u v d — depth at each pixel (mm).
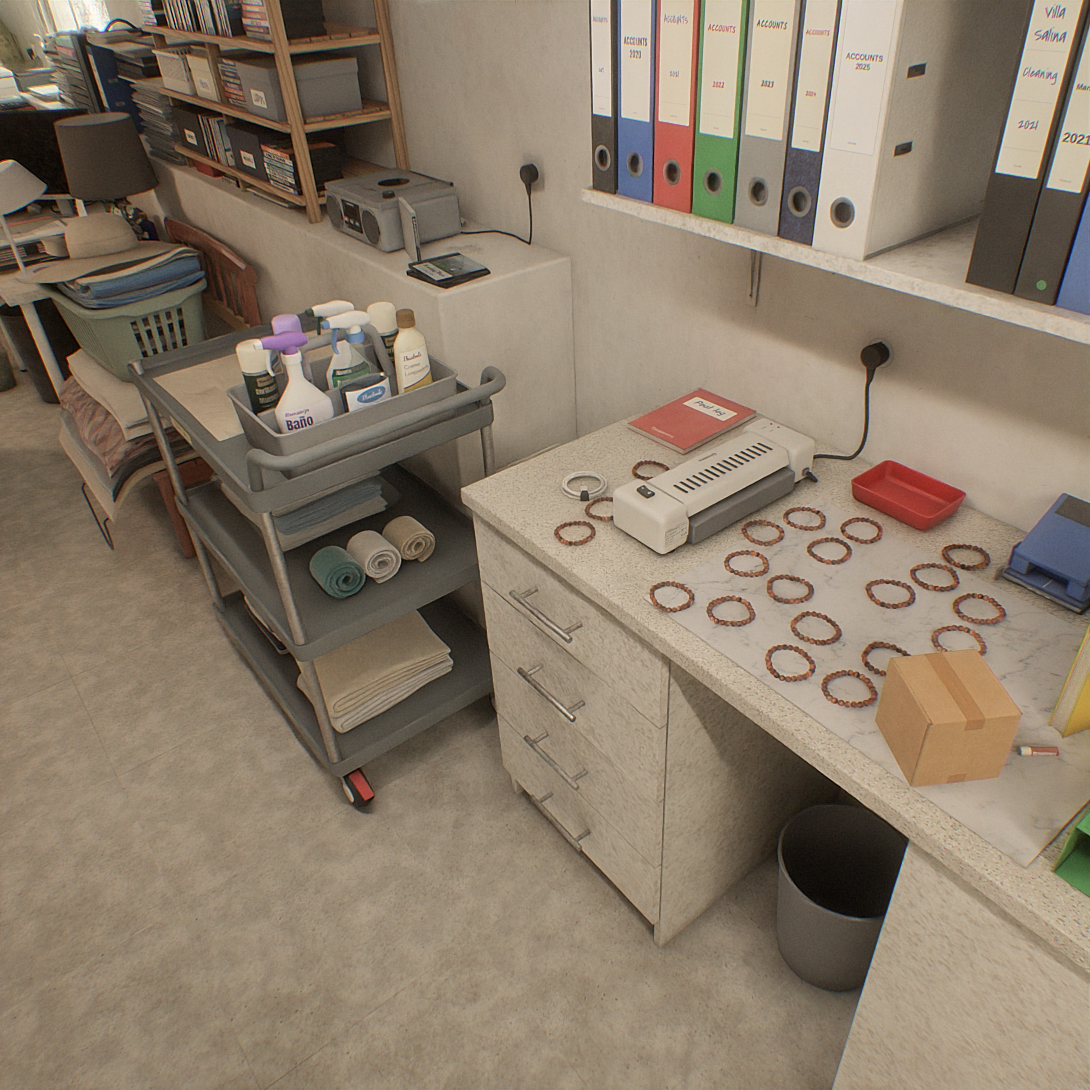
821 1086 1515
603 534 1406
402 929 1786
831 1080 1522
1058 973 886
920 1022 1105
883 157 986
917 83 965
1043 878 882
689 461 1429
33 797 2106
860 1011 1205
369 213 2036
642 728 1387
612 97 1270
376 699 2059
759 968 1688
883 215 1034
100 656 2511
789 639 1182
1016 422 1307
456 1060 1576
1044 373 1245
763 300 1603
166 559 2889
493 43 1927
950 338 1339
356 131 2583
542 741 1741
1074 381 1216
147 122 3074
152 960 1757
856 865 1710
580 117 1799
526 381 2081
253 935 1791
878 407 1493
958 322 1318
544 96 1862
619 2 1197
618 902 1814
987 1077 1041
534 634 1573
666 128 1217
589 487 1524
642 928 1765
